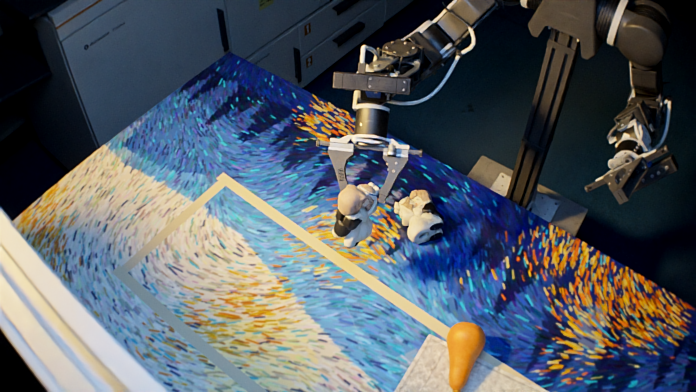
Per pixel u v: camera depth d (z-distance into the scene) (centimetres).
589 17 101.4
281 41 226.9
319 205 122.4
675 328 102.1
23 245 30.5
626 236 213.9
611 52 293.3
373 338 102.9
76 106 164.9
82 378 25.5
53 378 25.4
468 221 119.9
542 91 123.8
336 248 115.5
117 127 176.1
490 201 123.3
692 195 227.7
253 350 101.0
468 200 123.5
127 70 168.4
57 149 217.4
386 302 107.7
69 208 121.1
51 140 216.0
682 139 250.5
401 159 97.6
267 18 212.7
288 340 102.4
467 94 266.1
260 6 205.8
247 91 145.9
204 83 148.2
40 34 150.1
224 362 99.2
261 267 112.4
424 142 245.6
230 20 196.6
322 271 112.0
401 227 118.9
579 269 112.0
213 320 104.6
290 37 230.5
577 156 241.6
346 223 96.9
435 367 98.7
